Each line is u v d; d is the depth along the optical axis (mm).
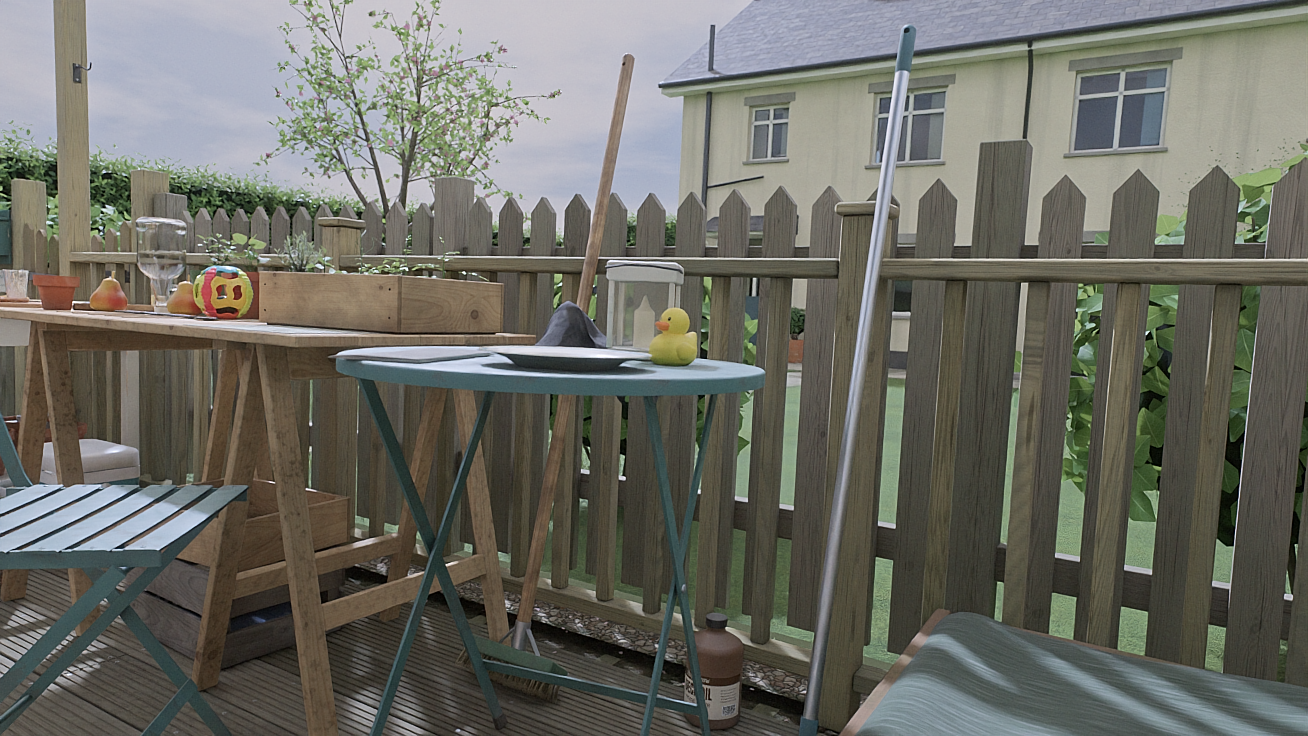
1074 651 1251
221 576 1595
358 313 1584
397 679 1215
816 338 1915
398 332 1541
